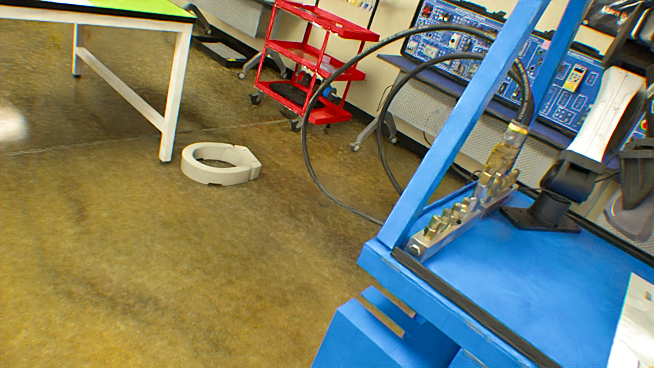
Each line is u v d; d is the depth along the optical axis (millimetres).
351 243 2282
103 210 1910
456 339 582
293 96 3506
